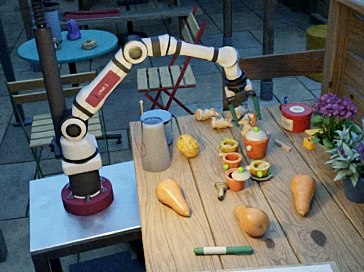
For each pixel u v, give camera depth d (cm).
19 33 579.4
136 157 144.6
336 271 98.1
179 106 363.6
